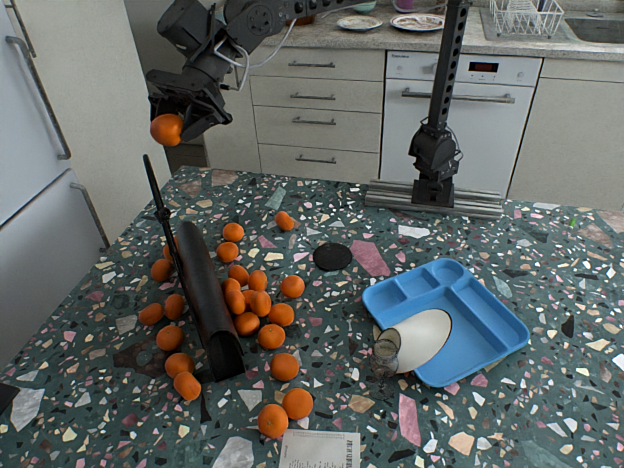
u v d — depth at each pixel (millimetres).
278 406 747
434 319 822
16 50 1243
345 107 1980
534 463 696
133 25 2587
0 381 847
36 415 790
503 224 1157
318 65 1843
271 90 2009
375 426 756
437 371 829
